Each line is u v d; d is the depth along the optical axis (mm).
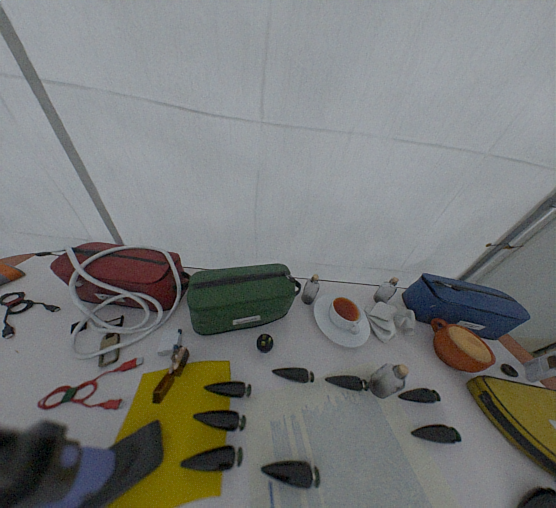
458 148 464
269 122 427
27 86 385
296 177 509
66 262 346
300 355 372
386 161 483
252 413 288
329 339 410
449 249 671
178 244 653
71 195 538
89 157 472
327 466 254
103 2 317
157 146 456
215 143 455
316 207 564
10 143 453
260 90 390
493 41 350
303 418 292
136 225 603
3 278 401
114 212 572
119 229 612
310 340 402
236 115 417
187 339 367
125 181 513
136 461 217
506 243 645
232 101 402
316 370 353
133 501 210
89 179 506
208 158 477
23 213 575
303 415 295
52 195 538
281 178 511
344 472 251
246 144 454
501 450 295
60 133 437
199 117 422
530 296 854
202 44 350
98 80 381
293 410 298
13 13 324
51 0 317
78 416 259
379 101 406
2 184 517
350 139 450
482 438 304
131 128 433
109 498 194
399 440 287
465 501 246
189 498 217
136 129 434
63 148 459
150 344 350
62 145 454
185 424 268
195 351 351
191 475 231
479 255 692
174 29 338
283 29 338
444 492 249
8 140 449
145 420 265
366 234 628
